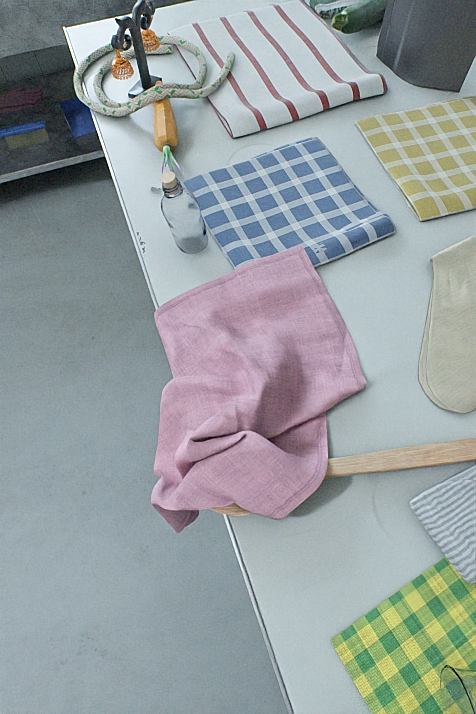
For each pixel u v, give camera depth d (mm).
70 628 1119
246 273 493
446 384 432
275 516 363
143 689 1058
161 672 1073
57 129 1719
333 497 390
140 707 1042
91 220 1764
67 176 1884
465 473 391
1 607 1144
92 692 1057
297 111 621
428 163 577
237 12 768
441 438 412
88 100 642
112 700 1049
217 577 1165
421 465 390
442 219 538
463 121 615
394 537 374
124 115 627
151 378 1437
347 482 396
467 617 344
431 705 319
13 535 1224
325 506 387
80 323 1540
